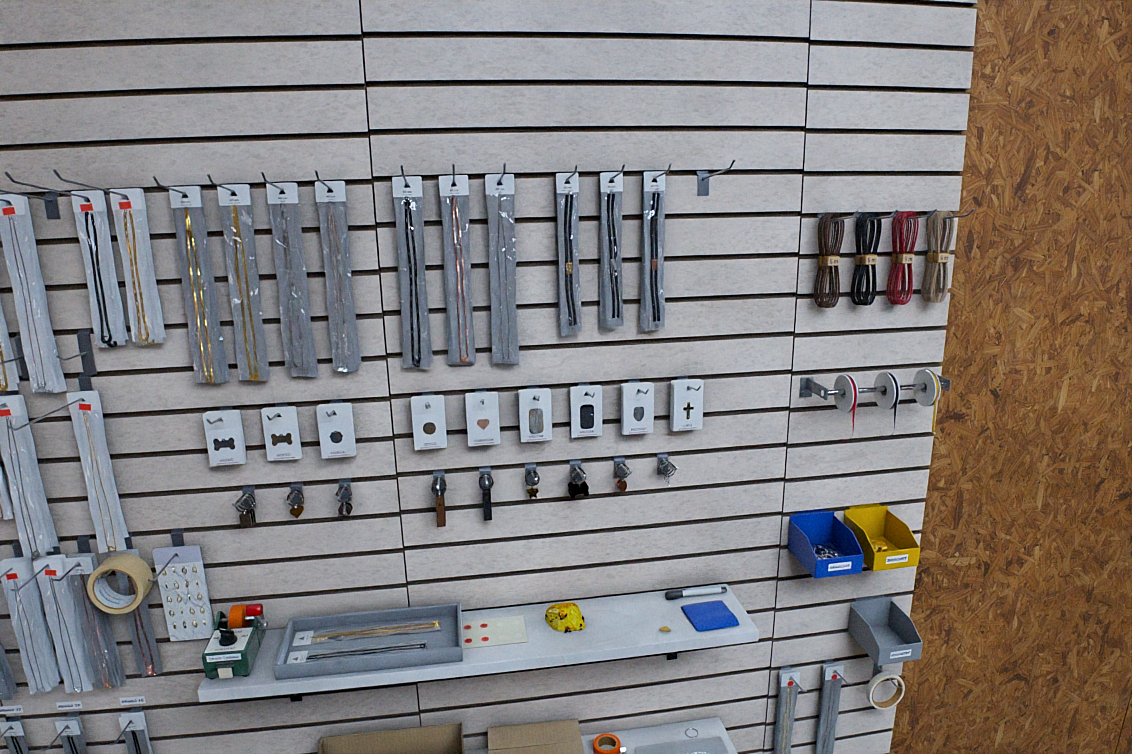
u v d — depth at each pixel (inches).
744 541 61.49
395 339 52.54
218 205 48.35
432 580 58.39
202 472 52.77
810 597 64.10
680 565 61.10
